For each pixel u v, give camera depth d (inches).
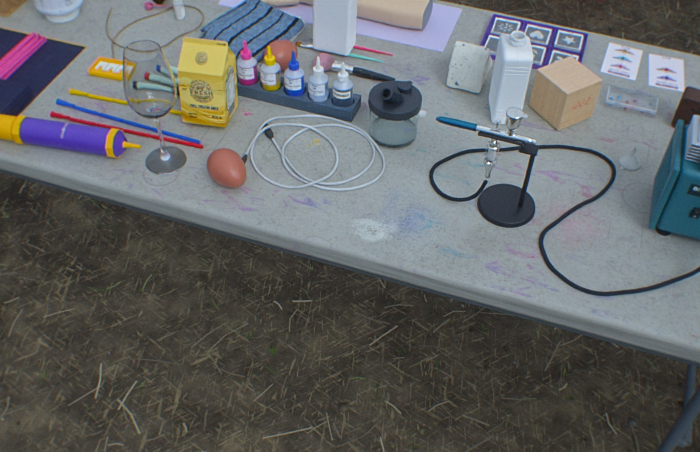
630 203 51.69
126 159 53.23
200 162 53.20
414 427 72.50
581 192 52.25
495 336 79.53
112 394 73.88
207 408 73.21
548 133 56.18
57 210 89.51
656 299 46.39
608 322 45.39
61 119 55.85
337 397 74.39
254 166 52.81
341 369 76.47
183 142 54.14
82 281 82.77
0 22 63.90
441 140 55.34
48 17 63.61
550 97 55.53
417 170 53.23
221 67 52.42
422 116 56.91
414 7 62.96
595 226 50.22
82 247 85.91
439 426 72.63
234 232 50.68
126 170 52.51
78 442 70.46
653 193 51.01
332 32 59.90
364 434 71.89
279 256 85.82
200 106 54.07
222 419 72.50
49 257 84.83
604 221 50.54
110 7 65.64
